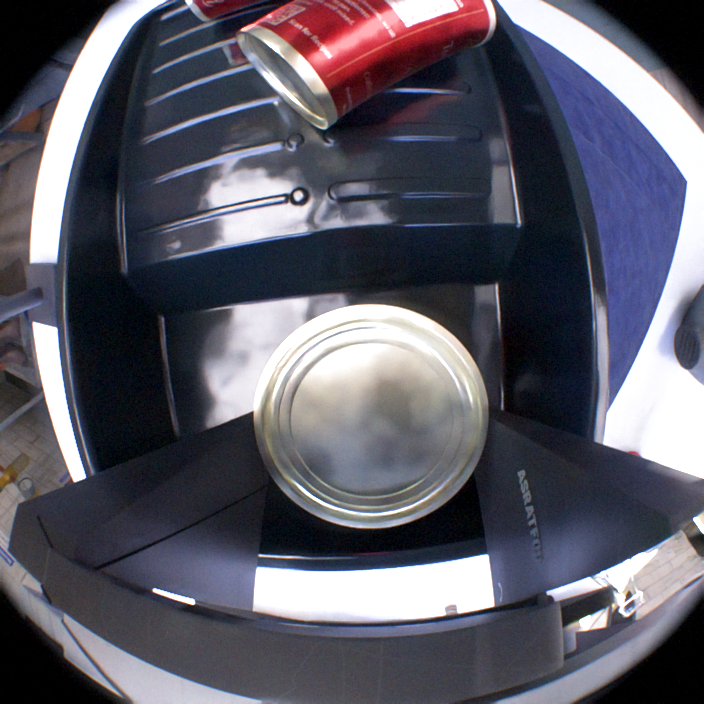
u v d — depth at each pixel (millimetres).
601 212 178
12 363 1076
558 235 129
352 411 98
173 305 203
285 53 80
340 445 100
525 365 178
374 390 98
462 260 184
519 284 175
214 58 134
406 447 99
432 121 147
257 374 212
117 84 117
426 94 142
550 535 51
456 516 147
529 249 158
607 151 159
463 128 145
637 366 226
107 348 156
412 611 362
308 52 83
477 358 206
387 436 99
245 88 142
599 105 144
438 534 135
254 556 83
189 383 214
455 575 324
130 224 163
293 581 329
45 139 582
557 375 145
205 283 189
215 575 57
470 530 134
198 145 151
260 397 95
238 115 147
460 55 132
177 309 206
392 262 185
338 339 96
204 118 146
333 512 100
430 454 99
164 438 204
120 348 168
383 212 161
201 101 143
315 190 159
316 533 145
